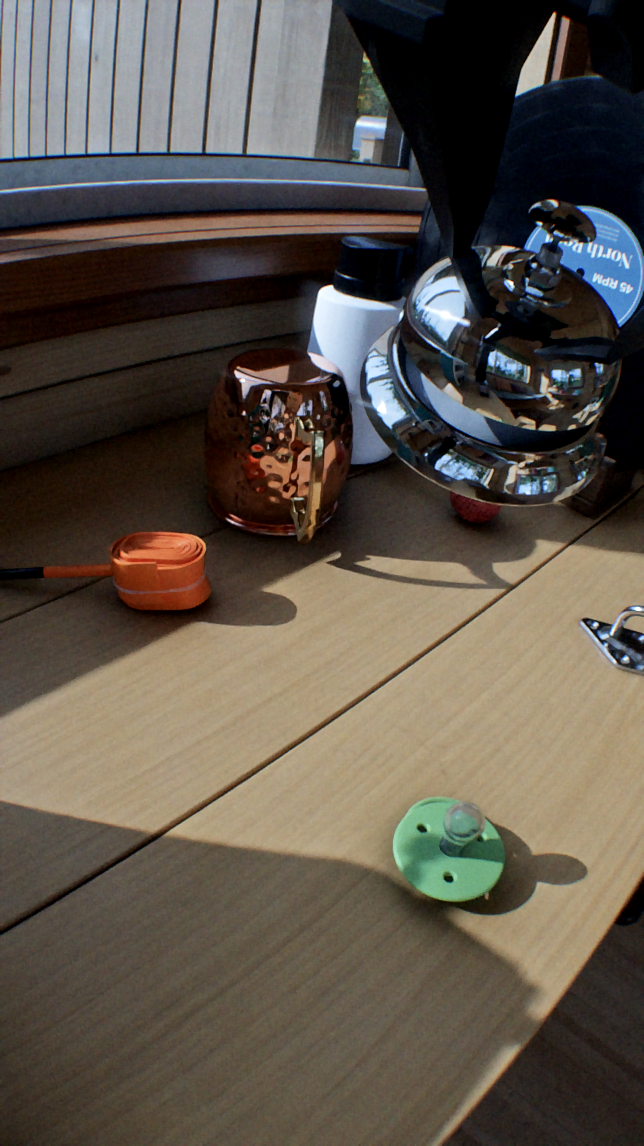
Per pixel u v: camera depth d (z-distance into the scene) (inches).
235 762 10.57
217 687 11.87
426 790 10.50
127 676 11.81
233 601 13.88
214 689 11.83
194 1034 6.95
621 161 15.38
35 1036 6.56
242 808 9.87
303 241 18.75
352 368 17.37
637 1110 28.32
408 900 8.84
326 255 19.69
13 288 13.41
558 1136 27.39
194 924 8.21
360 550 15.91
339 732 11.34
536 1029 7.30
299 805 10.04
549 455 7.28
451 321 6.62
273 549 15.55
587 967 36.34
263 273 18.36
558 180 16.83
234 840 9.39
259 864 9.11
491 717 11.97
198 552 12.99
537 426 6.78
